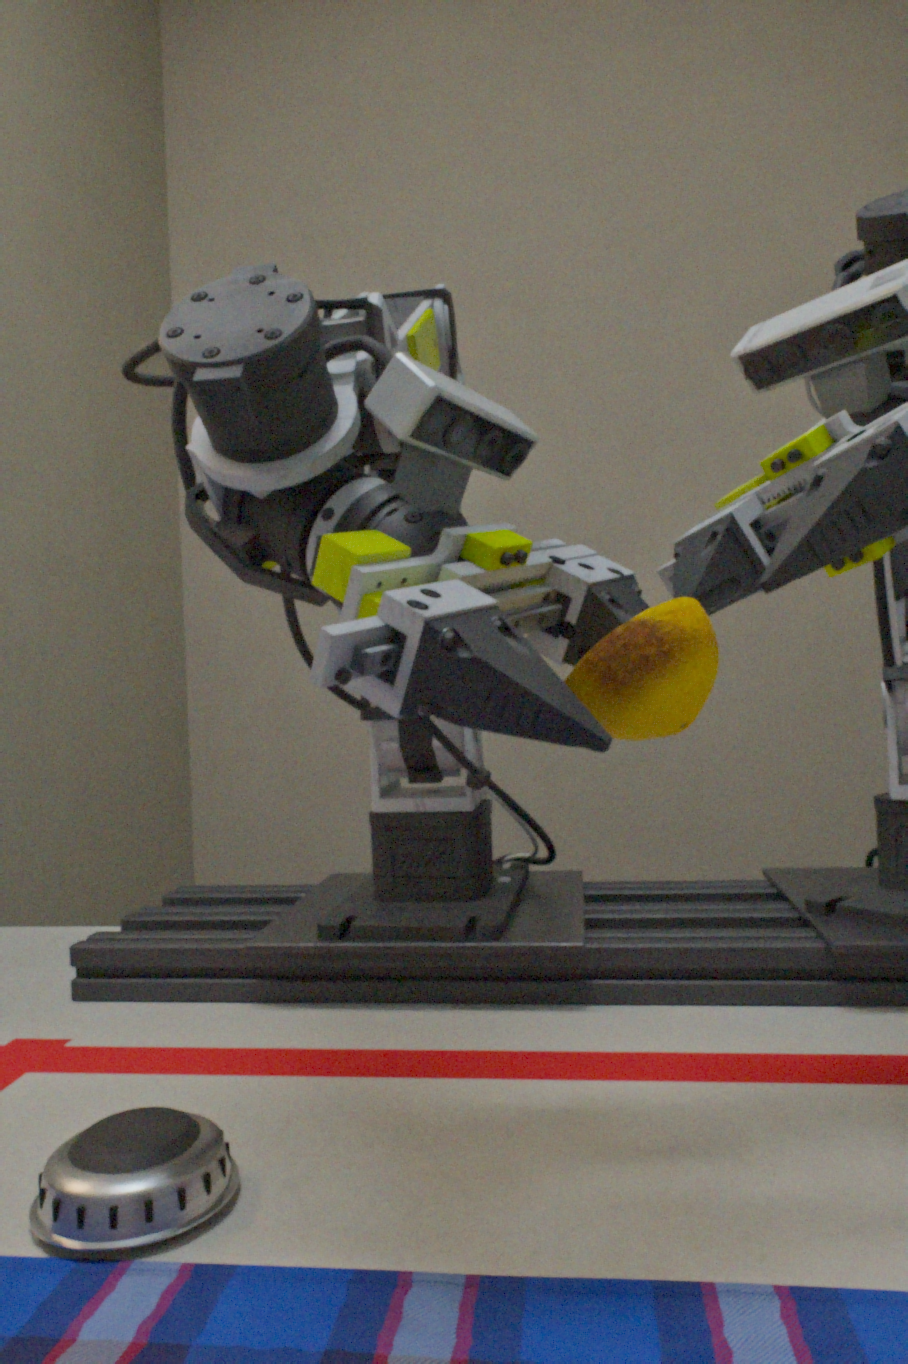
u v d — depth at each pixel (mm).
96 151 1922
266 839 2250
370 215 2203
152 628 2096
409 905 683
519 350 2164
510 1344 309
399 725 678
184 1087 519
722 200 2105
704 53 2106
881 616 641
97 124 1930
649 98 2122
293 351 352
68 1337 320
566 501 2154
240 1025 611
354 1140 452
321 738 2231
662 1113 467
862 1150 425
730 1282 336
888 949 581
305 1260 359
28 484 1634
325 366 381
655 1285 336
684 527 2122
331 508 403
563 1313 323
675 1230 370
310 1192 407
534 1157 430
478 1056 546
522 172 2159
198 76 2251
